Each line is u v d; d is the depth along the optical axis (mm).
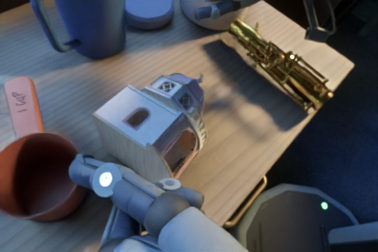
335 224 910
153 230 90
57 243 264
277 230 869
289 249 845
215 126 362
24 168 282
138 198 96
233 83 406
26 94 280
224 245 81
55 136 262
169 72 397
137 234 101
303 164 1288
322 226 890
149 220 91
